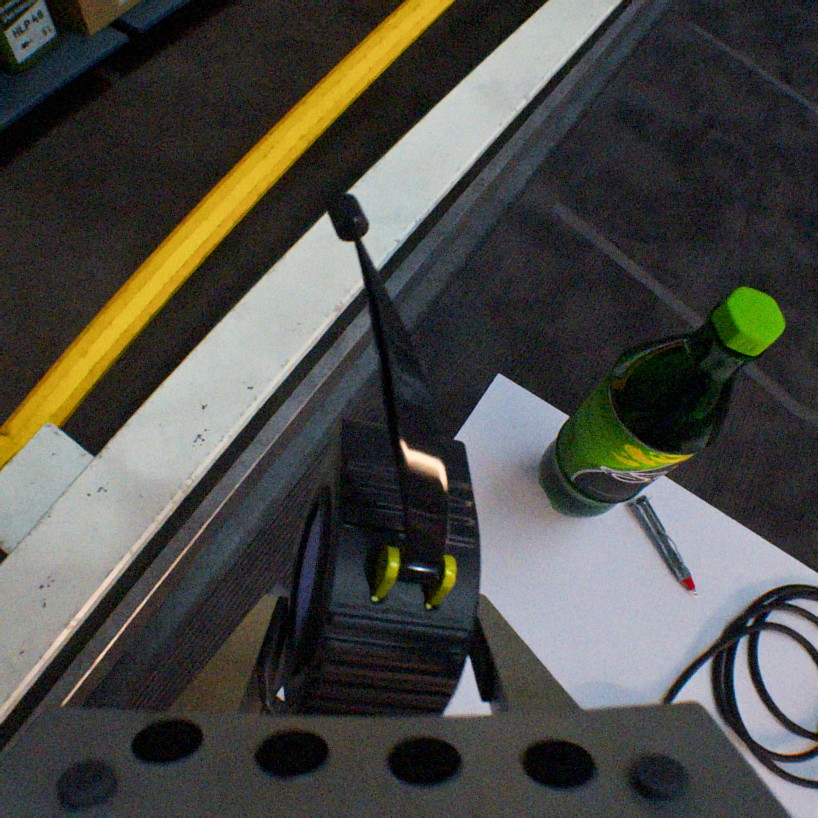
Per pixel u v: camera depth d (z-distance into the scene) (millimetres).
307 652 128
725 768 64
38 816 56
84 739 68
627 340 508
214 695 104
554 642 399
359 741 70
